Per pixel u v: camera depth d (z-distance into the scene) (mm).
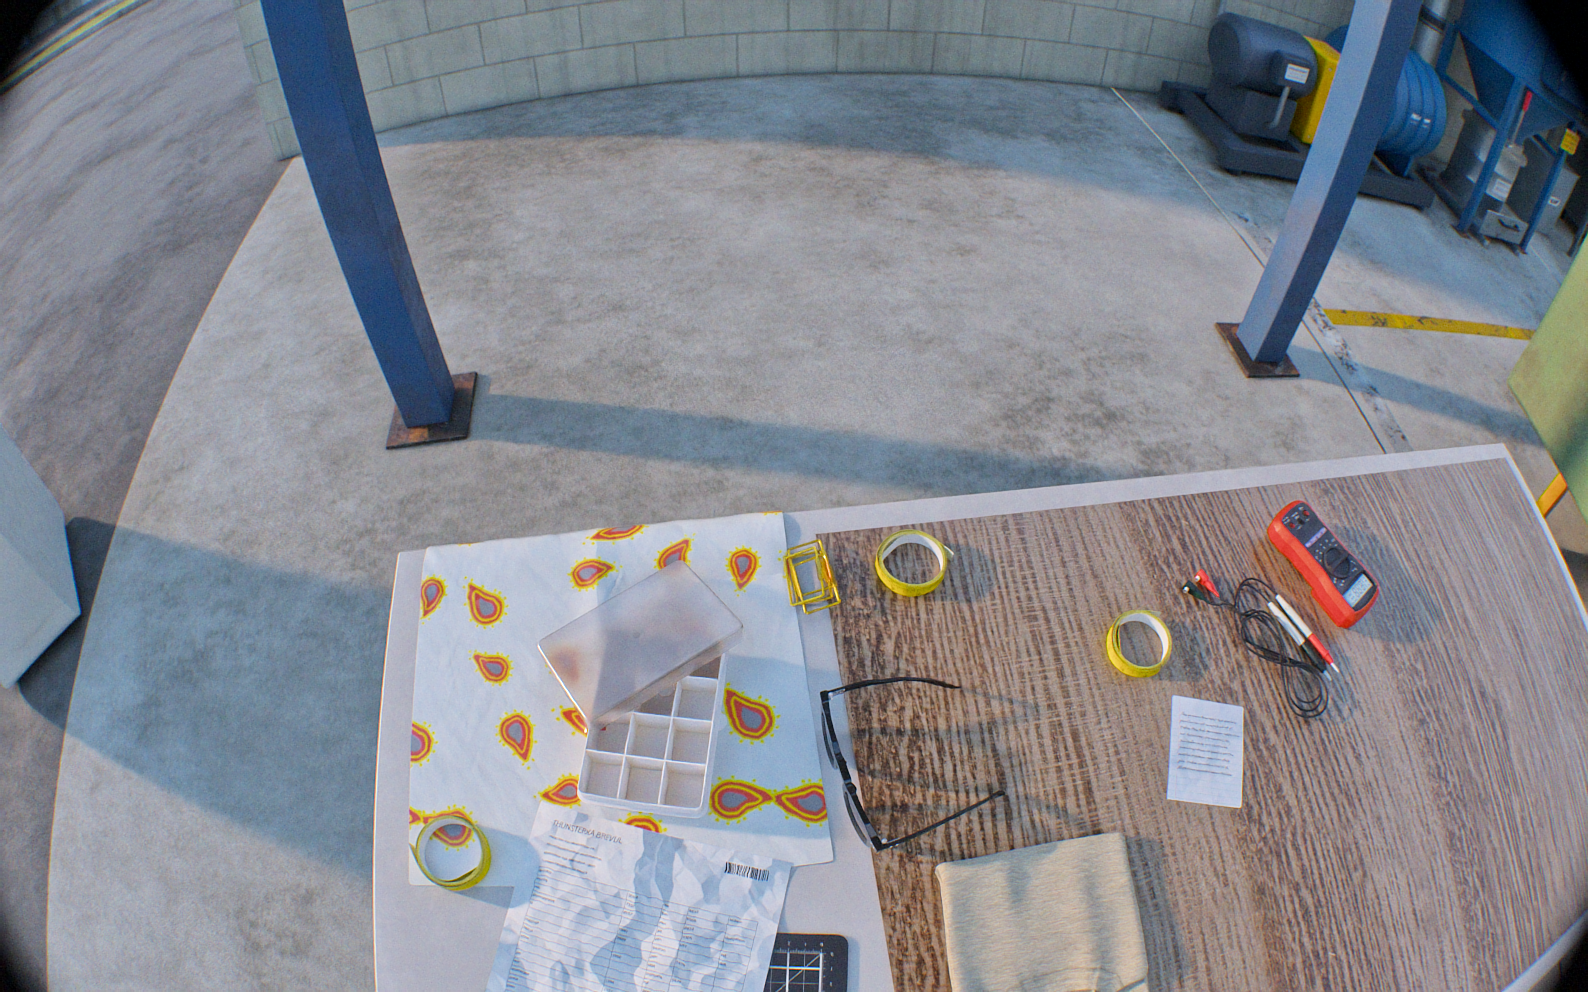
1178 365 2091
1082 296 2242
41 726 1358
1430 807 622
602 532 820
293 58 1097
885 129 2786
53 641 1479
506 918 597
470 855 627
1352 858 603
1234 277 2362
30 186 3447
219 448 1892
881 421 1938
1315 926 569
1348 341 2220
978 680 731
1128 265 2350
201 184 2855
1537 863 553
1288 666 716
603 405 1961
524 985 564
